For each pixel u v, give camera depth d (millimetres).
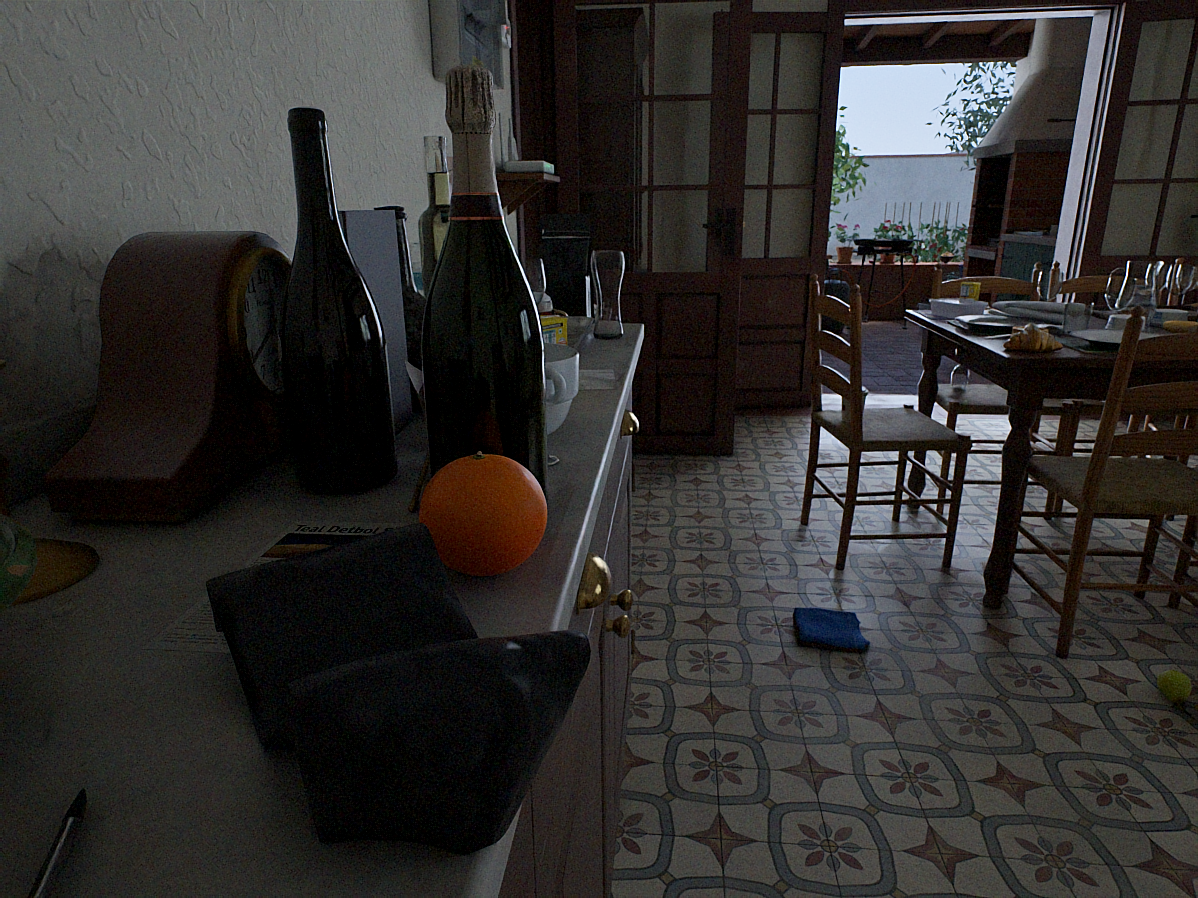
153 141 807
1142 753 1675
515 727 282
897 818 1507
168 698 372
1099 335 2192
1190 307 2757
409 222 1582
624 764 1662
